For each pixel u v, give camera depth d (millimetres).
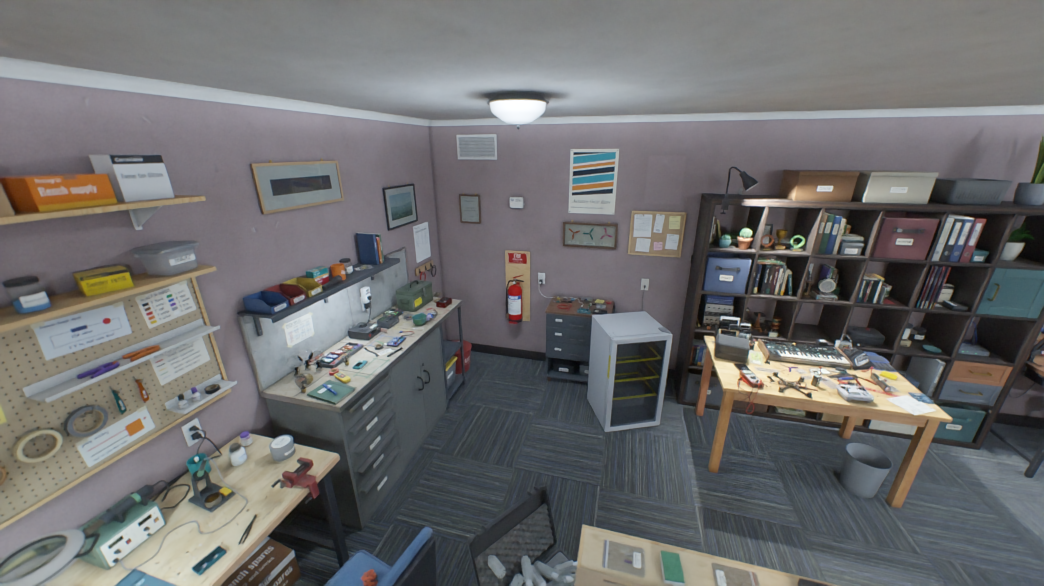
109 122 1418
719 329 2981
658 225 3353
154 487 1662
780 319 3097
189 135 1676
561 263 3717
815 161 2912
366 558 1682
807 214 2852
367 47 1042
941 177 2748
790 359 2697
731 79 1531
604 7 754
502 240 3798
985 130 2604
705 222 2904
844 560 2118
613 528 2301
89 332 1396
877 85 1684
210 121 1753
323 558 2135
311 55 1128
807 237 2820
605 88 1747
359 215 2779
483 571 1832
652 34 931
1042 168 2383
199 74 1404
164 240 1619
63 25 854
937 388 2843
